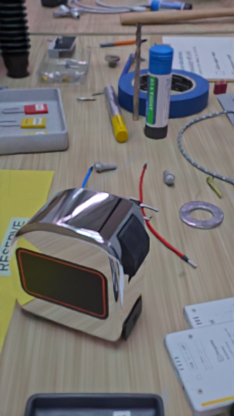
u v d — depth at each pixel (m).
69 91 0.625
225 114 0.566
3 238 0.363
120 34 0.948
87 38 0.833
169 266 0.340
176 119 0.554
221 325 0.284
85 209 0.253
